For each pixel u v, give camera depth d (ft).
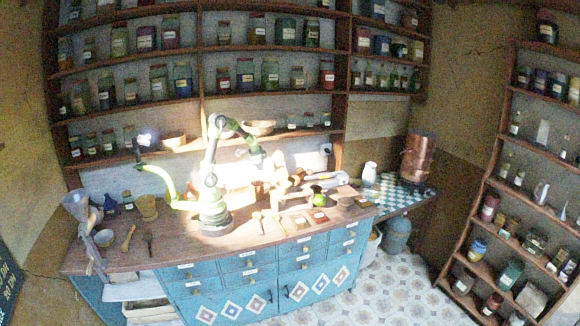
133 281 3.681
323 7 3.824
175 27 3.031
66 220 2.764
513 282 3.002
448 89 4.873
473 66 4.042
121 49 2.761
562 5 1.312
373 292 5.311
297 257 3.935
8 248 1.144
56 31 1.999
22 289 1.152
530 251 2.784
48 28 1.948
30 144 1.945
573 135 2.027
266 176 5.179
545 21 1.772
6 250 1.076
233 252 3.215
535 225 2.944
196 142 3.959
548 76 2.338
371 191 5.721
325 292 4.844
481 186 3.858
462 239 4.486
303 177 4.658
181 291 3.264
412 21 4.540
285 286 4.156
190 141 4.013
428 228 6.056
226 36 3.406
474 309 3.880
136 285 3.616
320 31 4.363
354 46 4.384
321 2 3.785
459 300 4.269
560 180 2.390
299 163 5.389
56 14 2.060
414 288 5.254
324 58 4.636
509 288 3.085
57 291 1.894
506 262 3.575
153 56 3.092
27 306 1.110
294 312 4.859
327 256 4.270
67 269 2.212
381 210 4.841
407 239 6.379
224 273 3.465
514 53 2.822
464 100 4.504
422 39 5.132
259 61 4.167
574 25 1.337
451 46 4.446
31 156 1.964
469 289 4.239
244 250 3.279
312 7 3.593
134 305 4.152
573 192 2.077
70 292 2.225
